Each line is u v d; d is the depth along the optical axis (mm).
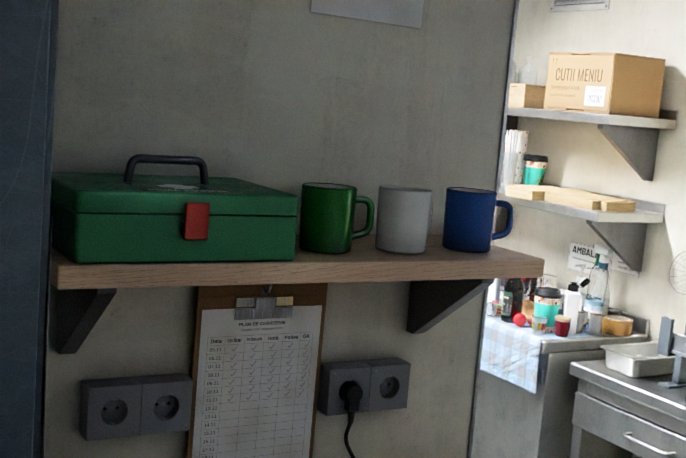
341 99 1589
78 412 1455
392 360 1704
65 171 1389
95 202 1179
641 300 3235
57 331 1411
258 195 1286
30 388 928
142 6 1405
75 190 1177
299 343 1599
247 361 1558
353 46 1585
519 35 3775
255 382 1572
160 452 1532
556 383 3035
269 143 1539
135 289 1468
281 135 1547
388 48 1618
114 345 1466
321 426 1673
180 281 1244
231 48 1482
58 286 1168
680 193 3097
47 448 1441
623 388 2814
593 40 3431
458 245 1539
